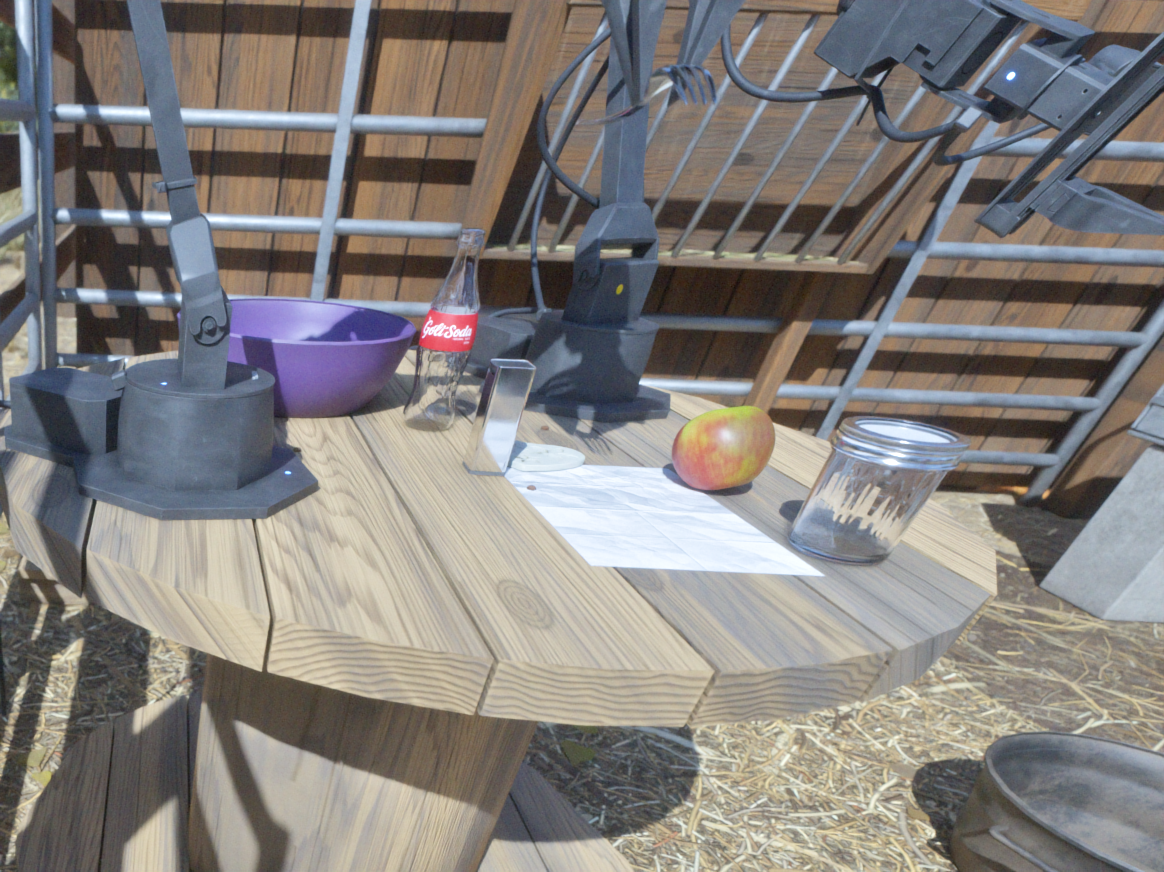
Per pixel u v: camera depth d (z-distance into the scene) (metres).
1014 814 1.150
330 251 2.248
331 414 0.880
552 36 1.712
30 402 0.744
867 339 2.397
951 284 2.303
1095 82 0.592
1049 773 1.304
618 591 0.562
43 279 2.336
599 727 1.538
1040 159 0.619
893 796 1.398
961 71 0.639
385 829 0.894
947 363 2.424
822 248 2.159
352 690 0.524
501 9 2.009
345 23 2.041
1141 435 1.879
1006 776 1.307
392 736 0.823
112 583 0.589
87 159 2.239
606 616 0.532
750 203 1.947
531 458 0.772
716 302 2.361
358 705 0.813
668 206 2.122
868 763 1.471
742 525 0.666
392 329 0.938
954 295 2.319
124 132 2.199
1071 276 2.276
